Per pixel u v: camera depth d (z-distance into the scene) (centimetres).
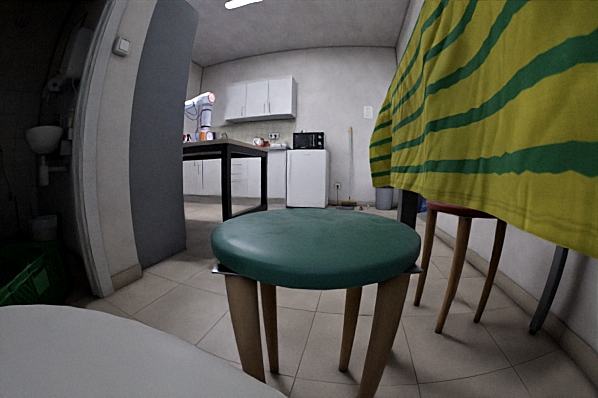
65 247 101.6
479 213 49.5
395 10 207.5
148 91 93.8
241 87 336.5
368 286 97.2
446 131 17.1
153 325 58.4
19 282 25.7
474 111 13.1
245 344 24.3
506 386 27.7
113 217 75.7
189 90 356.4
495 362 37.6
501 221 53.3
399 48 279.7
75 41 61.5
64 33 88.7
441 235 164.3
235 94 340.2
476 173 13.7
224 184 138.7
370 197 348.4
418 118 27.6
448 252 133.9
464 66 13.1
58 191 95.4
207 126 203.7
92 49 50.6
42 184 68.4
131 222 86.4
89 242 61.8
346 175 352.1
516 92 7.0
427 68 18.6
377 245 22.9
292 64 345.3
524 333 43.4
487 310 63.6
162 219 115.8
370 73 321.1
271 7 219.8
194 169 346.6
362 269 18.7
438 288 88.6
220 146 136.1
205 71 380.9
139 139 94.1
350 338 45.7
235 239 24.4
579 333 22.7
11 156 77.5
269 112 328.5
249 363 24.9
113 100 68.1
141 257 98.2
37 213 114.6
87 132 57.7
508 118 8.4
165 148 114.8
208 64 371.3
